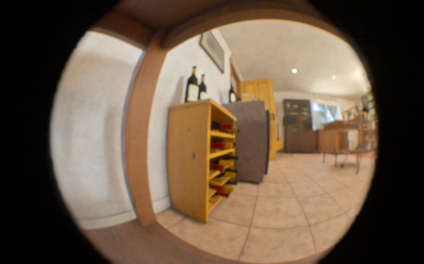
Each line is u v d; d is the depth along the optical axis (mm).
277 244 183
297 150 2681
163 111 509
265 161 864
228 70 1578
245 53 1825
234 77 2292
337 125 766
